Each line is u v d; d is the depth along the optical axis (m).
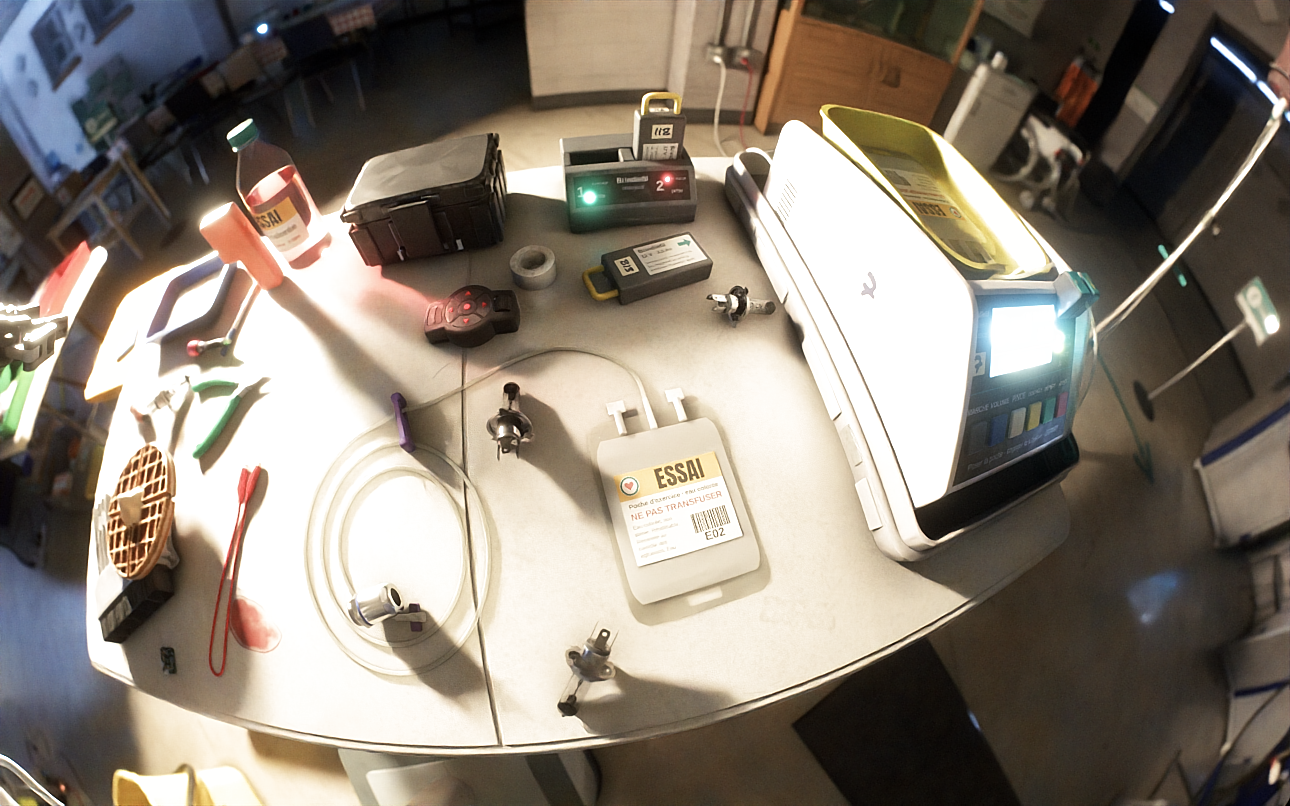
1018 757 0.687
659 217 0.531
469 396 0.411
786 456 0.400
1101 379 1.474
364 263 0.495
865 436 0.370
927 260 0.264
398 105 2.224
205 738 0.570
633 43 1.828
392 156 0.452
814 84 1.789
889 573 0.346
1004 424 0.280
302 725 0.237
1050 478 0.329
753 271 0.514
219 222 0.341
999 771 0.675
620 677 0.300
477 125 2.015
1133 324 1.812
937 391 0.278
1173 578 0.900
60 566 0.599
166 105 1.226
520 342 0.444
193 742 0.543
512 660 0.300
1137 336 1.750
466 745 0.259
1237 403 1.736
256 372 0.407
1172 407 1.465
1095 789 0.494
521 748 0.264
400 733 0.255
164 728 0.517
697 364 0.443
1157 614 0.830
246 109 2.690
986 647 0.902
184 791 0.309
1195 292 2.888
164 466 0.281
